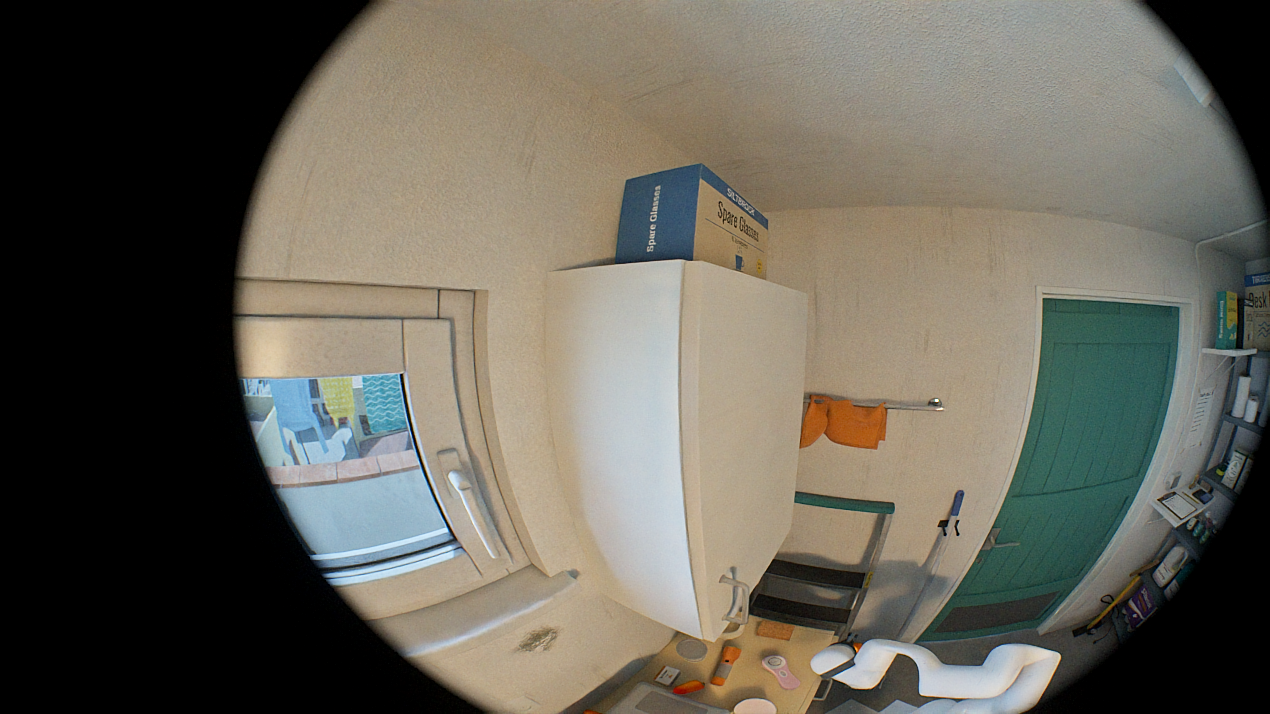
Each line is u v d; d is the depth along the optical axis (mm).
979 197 694
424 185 180
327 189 69
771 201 909
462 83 169
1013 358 733
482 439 285
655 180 375
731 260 449
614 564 322
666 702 172
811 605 781
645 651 380
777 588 967
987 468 737
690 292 271
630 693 180
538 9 152
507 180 276
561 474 348
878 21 215
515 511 282
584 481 328
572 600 289
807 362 960
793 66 326
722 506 309
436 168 187
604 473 313
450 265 228
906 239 856
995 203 709
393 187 146
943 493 782
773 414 460
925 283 837
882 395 875
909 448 837
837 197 843
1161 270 473
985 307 770
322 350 91
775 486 492
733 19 234
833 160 618
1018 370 725
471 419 276
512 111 250
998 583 691
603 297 308
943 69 275
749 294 363
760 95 401
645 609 309
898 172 638
